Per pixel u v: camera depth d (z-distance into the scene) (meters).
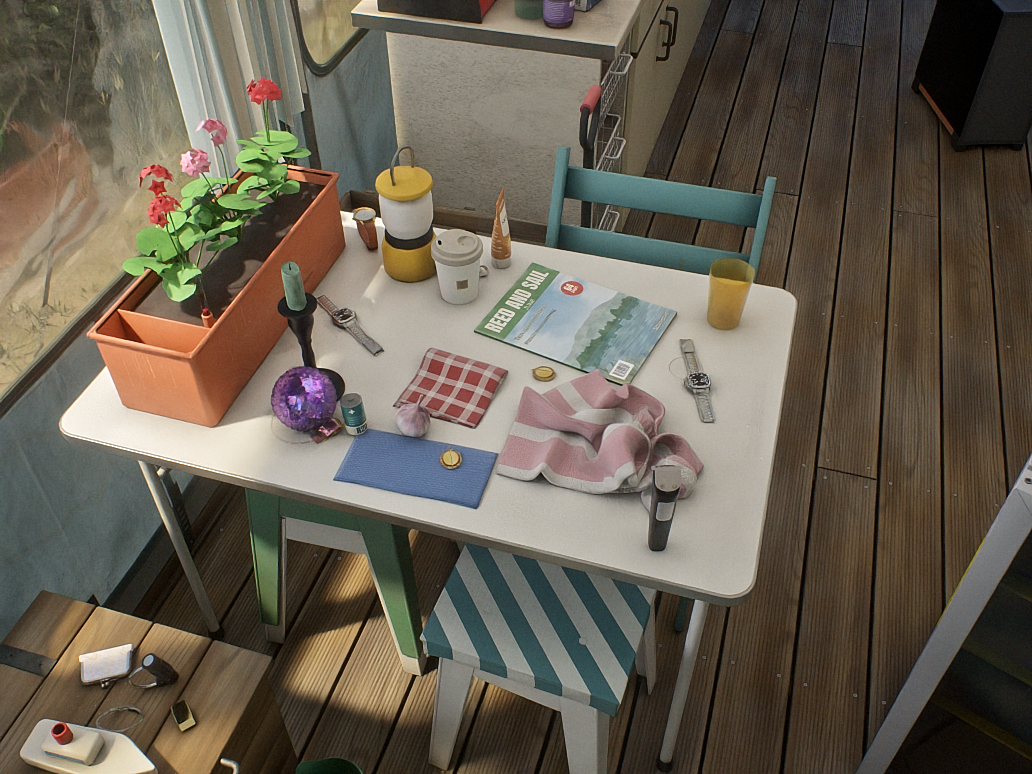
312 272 1.706
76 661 1.522
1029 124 3.340
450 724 1.727
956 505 2.284
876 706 1.924
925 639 2.030
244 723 1.501
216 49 1.811
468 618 1.542
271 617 1.974
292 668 1.997
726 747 1.868
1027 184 3.257
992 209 3.154
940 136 3.485
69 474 1.738
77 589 1.829
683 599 2.007
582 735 1.567
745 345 1.618
